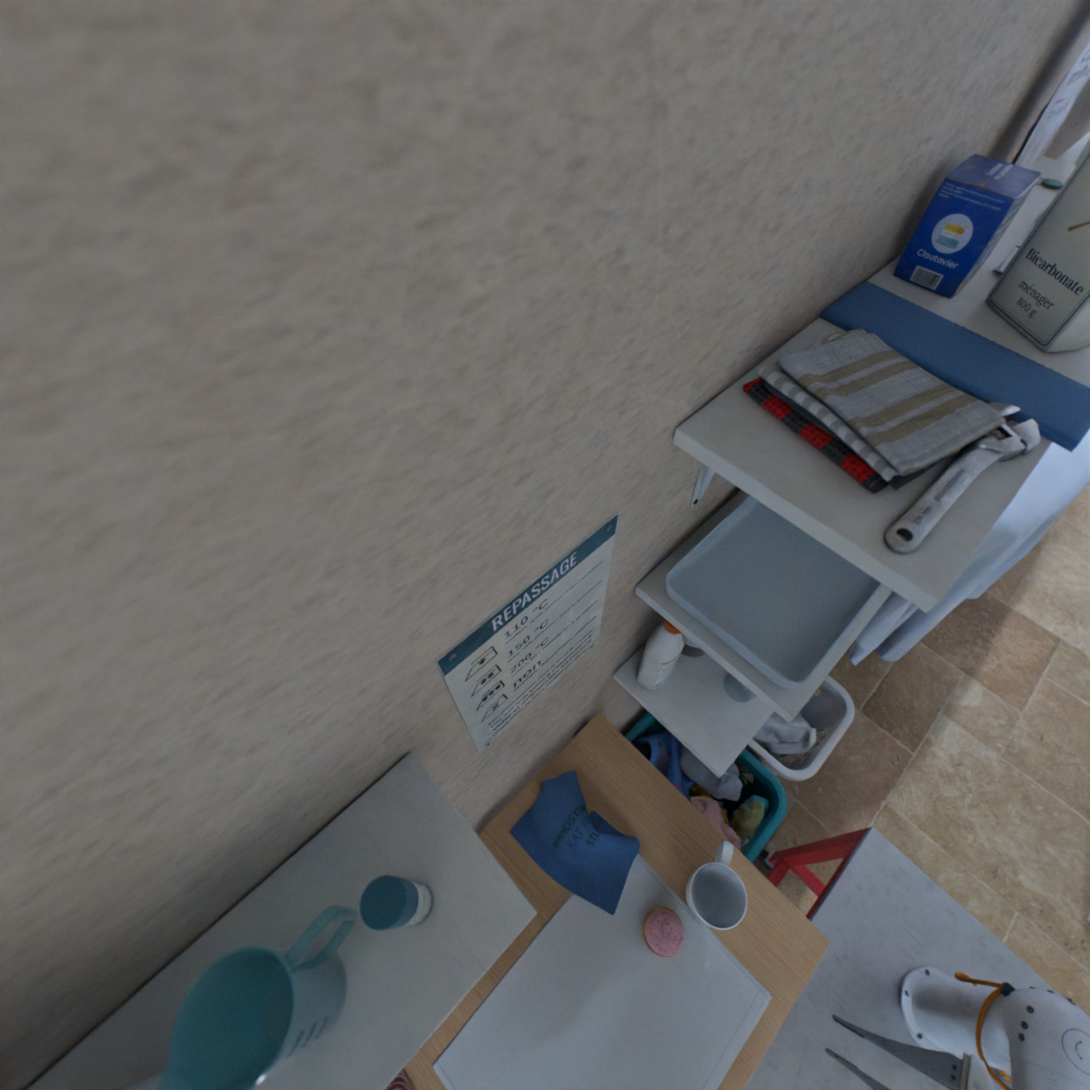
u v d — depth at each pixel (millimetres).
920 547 403
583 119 215
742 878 878
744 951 824
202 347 166
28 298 132
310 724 344
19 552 165
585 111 213
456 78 172
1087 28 635
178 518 195
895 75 374
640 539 603
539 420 320
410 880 393
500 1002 787
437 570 341
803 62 292
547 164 215
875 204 494
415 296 209
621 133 233
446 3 157
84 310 141
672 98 241
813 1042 912
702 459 471
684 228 307
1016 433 454
